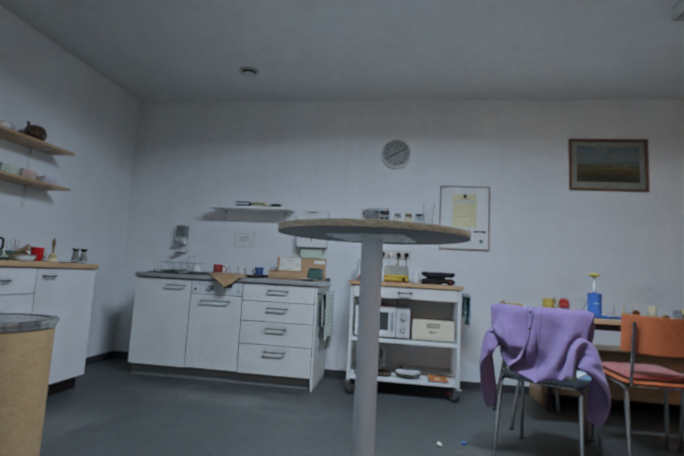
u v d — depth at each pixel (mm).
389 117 4261
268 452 2289
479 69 3563
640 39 3013
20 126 3218
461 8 2778
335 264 4162
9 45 3105
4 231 3120
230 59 3624
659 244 3790
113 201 4283
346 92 4155
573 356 2134
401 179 4172
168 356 3683
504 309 2422
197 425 2622
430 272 3671
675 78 3534
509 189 4021
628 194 3874
